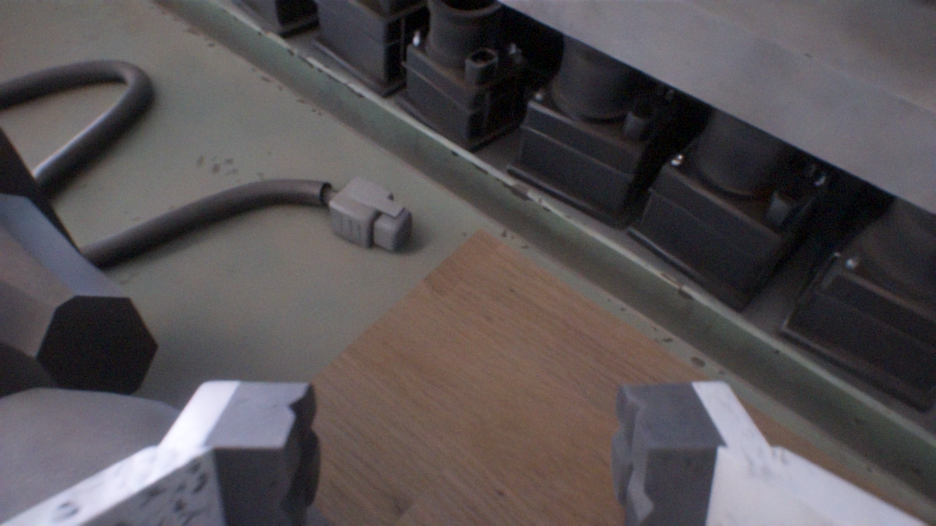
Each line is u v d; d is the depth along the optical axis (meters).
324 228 0.333
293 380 0.281
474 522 0.251
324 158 0.362
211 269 0.312
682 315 0.299
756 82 0.287
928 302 0.413
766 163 0.433
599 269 0.315
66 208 0.327
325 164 0.360
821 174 0.462
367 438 0.267
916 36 0.282
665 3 0.291
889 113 0.260
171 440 0.081
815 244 0.536
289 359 0.287
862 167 0.279
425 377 0.286
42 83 0.367
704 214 0.468
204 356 0.284
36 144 0.351
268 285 0.309
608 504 0.259
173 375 0.278
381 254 0.326
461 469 0.263
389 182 0.355
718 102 0.303
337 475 0.257
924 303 0.413
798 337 0.468
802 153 0.522
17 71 0.385
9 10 0.419
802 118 0.283
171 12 0.429
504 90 0.551
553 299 0.317
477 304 0.311
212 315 0.297
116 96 0.379
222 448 0.081
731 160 0.440
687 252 0.499
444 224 0.341
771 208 0.440
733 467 0.079
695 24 0.288
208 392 0.091
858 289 0.424
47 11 0.421
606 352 0.301
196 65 0.401
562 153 0.518
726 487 0.081
